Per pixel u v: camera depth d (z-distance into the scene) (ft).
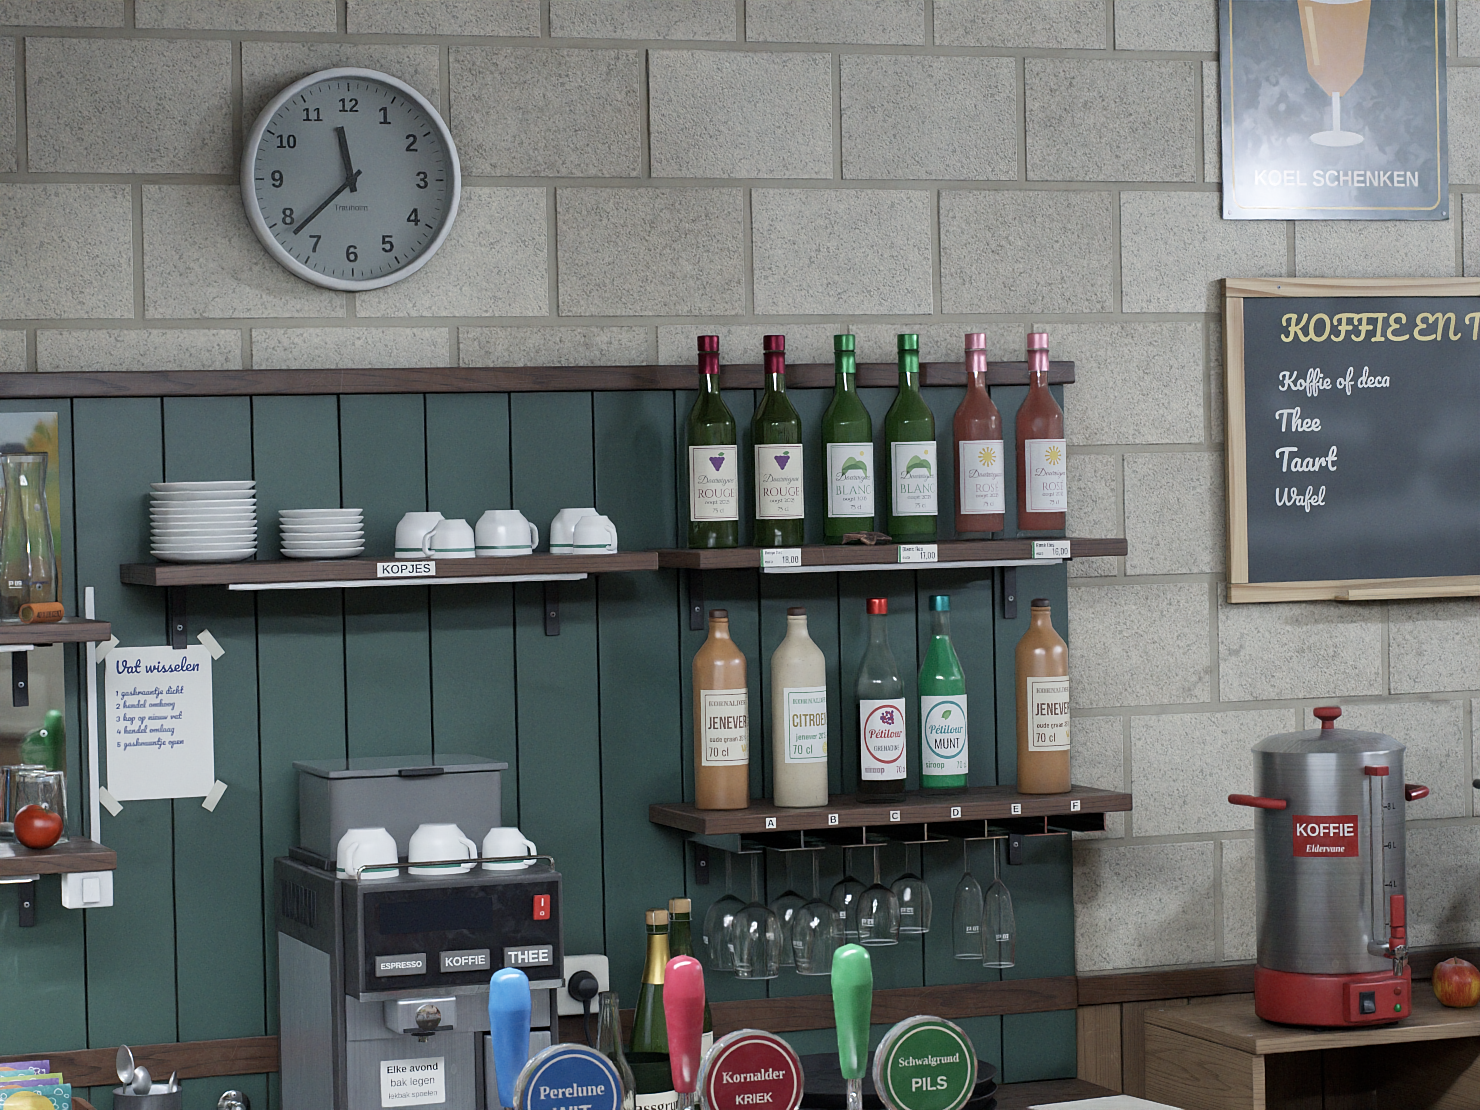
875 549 17.169
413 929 15.619
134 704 16.763
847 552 17.120
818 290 17.977
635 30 17.630
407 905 15.609
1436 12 19.136
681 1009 10.674
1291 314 18.846
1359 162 18.989
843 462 17.491
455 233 17.333
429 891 15.644
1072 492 18.463
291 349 17.062
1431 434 19.141
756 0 17.842
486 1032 16.677
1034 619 17.760
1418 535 19.122
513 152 17.427
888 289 18.103
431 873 15.890
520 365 17.449
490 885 15.738
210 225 16.924
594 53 17.561
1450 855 19.251
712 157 17.775
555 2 17.488
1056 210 18.412
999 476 17.770
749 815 16.972
